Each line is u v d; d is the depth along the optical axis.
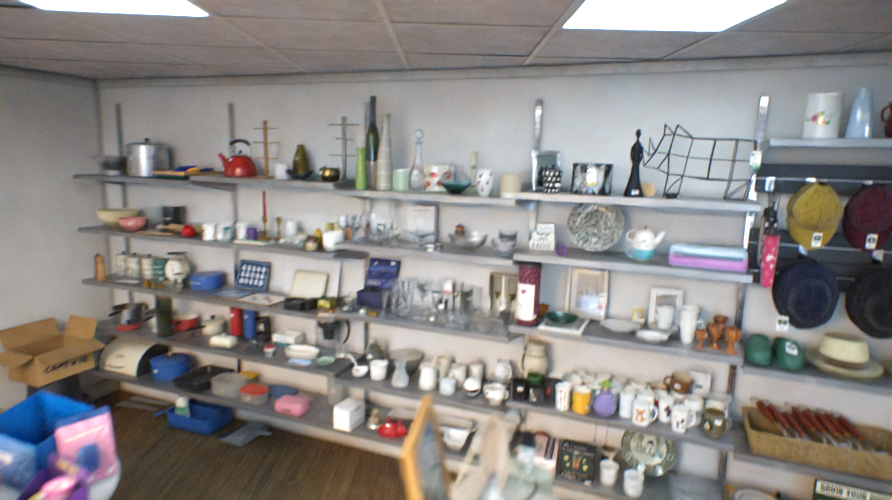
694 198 2.501
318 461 3.452
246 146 3.625
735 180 2.412
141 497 3.064
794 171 2.474
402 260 3.310
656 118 2.682
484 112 2.996
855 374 2.243
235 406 3.486
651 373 2.857
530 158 2.937
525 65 2.858
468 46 2.428
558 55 2.590
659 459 2.814
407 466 0.932
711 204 2.315
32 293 3.773
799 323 2.370
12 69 3.544
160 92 3.834
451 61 2.811
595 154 2.810
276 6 1.857
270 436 3.740
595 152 2.809
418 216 3.156
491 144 3.006
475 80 2.991
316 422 3.266
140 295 4.185
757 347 2.397
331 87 3.328
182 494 3.096
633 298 2.838
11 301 3.662
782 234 2.524
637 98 2.701
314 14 1.950
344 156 3.211
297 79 3.395
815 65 2.410
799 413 2.533
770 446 2.380
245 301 3.370
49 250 3.848
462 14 1.883
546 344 3.046
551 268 2.977
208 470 3.330
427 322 2.959
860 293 2.264
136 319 4.015
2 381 3.658
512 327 2.721
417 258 3.271
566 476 2.754
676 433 2.509
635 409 2.570
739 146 2.568
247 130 3.604
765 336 2.539
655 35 2.139
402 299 3.347
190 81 3.708
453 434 3.056
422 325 2.908
